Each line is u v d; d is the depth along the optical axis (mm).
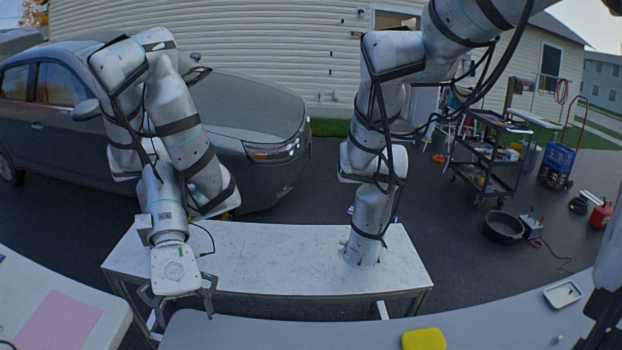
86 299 457
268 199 1924
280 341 463
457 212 2172
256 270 828
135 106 536
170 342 420
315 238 1005
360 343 459
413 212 2202
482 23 273
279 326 500
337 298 754
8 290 367
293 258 895
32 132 1604
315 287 771
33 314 348
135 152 657
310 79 4748
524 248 1604
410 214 2174
